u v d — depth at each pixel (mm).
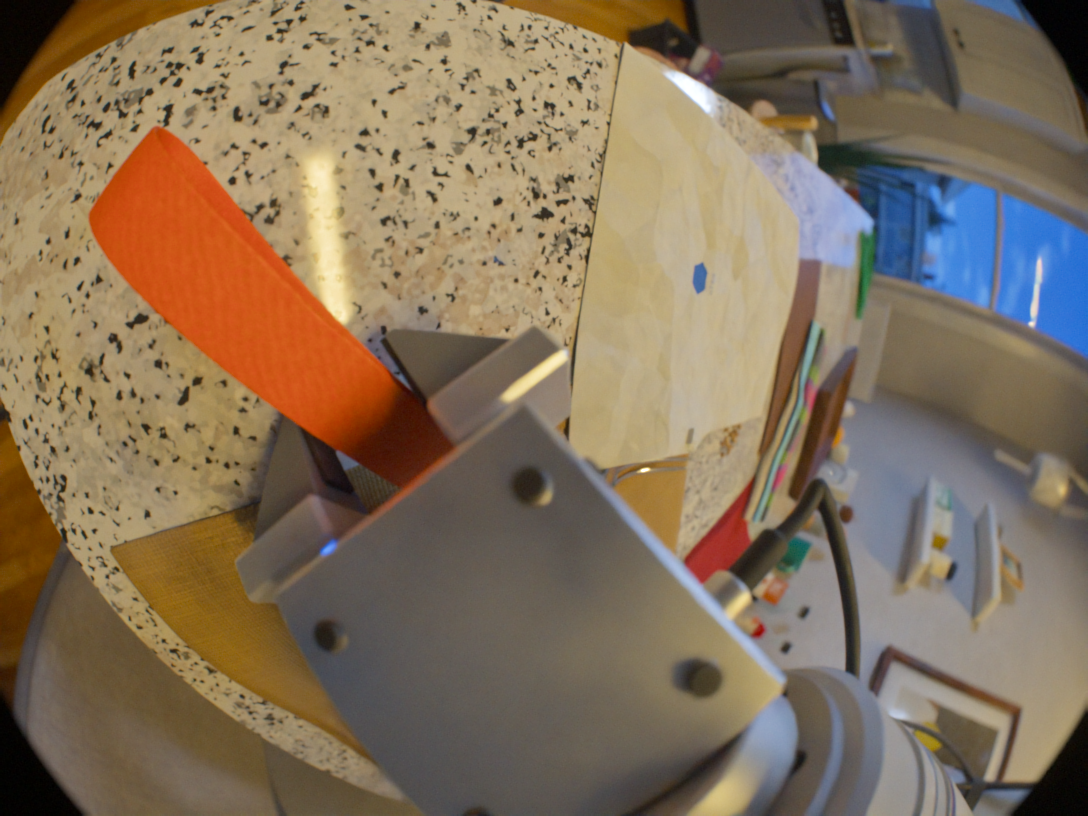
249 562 64
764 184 236
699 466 297
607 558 55
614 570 54
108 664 128
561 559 55
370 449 98
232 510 92
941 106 725
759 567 69
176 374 73
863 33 631
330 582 55
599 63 122
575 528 57
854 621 70
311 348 77
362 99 80
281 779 324
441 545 57
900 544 710
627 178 152
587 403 174
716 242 213
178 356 72
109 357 56
